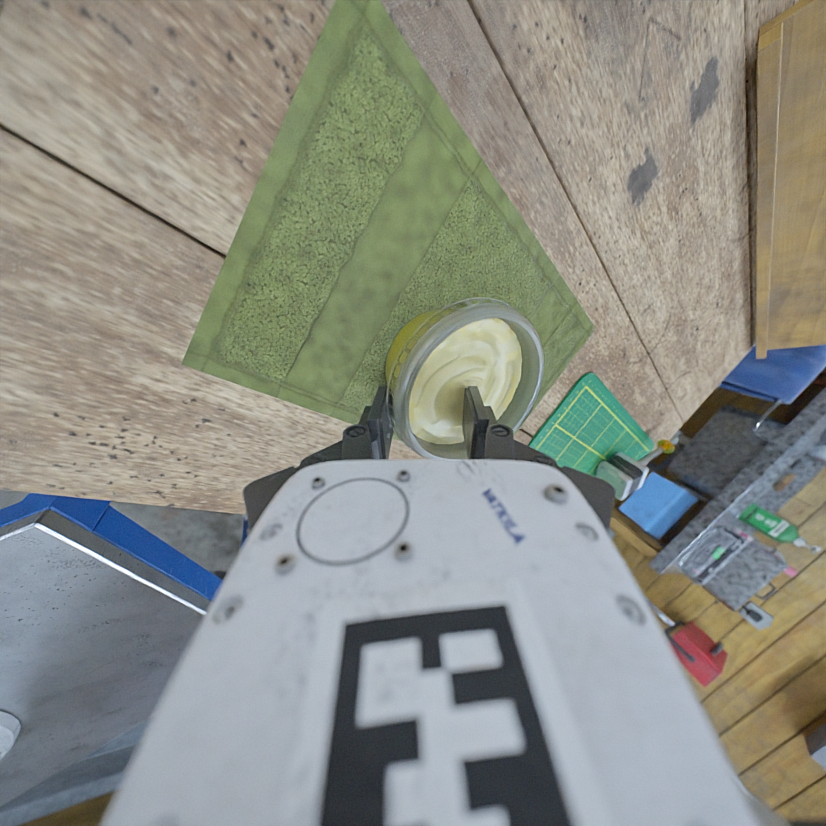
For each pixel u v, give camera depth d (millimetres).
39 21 82
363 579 58
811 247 277
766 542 1271
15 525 194
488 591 56
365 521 72
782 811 1037
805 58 178
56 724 281
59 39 85
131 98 95
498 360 165
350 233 136
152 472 154
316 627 51
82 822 835
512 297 195
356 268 145
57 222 101
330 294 145
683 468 1201
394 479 87
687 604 1381
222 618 56
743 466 1071
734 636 1247
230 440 163
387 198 136
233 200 117
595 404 313
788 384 980
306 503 79
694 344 352
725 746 1170
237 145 110
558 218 186
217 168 111
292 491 84
